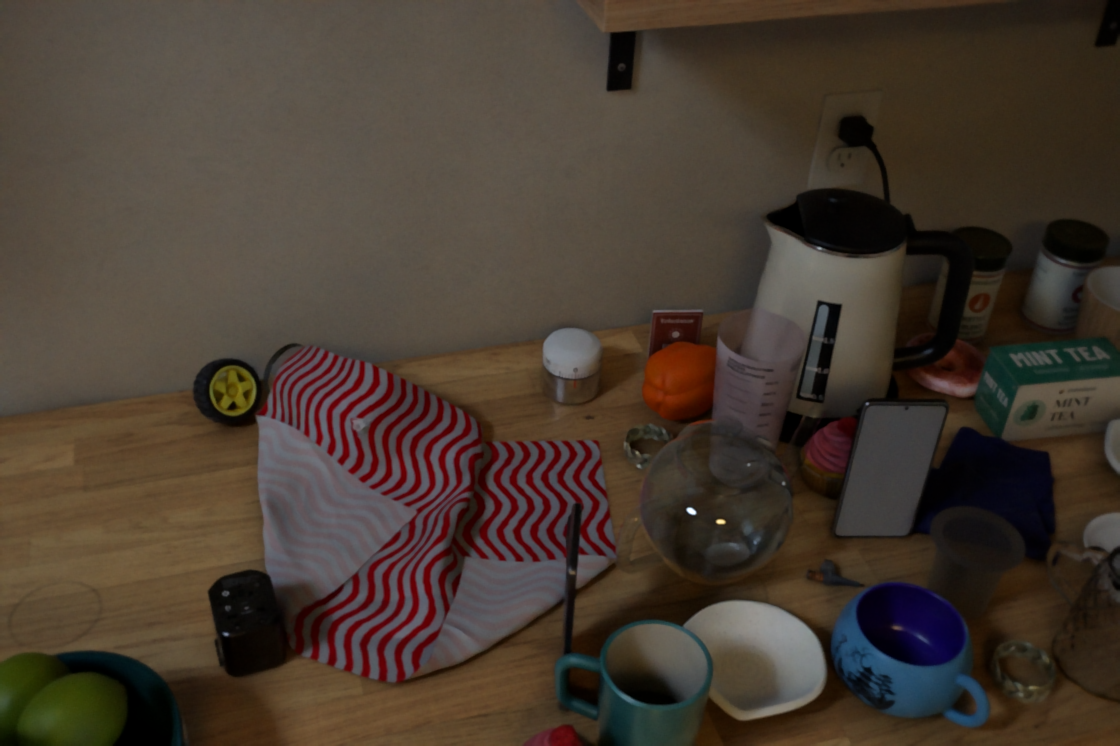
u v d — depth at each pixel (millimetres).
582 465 1166
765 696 937
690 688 907
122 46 1028
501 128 1183
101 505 1096
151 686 859
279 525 1066
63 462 1139
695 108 1235
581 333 1238
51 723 756
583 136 1216
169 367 1233
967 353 1299
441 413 1163
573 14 1133
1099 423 1233
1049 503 1149
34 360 1182
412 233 1224
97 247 1131
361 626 994
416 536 1069
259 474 1113
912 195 1393
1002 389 1207
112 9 1007
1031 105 1366
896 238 1111
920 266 1465
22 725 763
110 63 1033
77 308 1162
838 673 953
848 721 940
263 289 1211
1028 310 1392
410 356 1316
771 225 1134
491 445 1184
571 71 1168
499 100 1164
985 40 1293
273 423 1158
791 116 1277
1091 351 1228
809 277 1122
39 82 1025
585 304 1346
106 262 1143
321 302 1241
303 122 1118
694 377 1186
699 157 1273
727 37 1197
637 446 1194
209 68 1061
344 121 1129
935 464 1191
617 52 1164
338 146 1142
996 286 1322
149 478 1127
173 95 1066
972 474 1147
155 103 1066
